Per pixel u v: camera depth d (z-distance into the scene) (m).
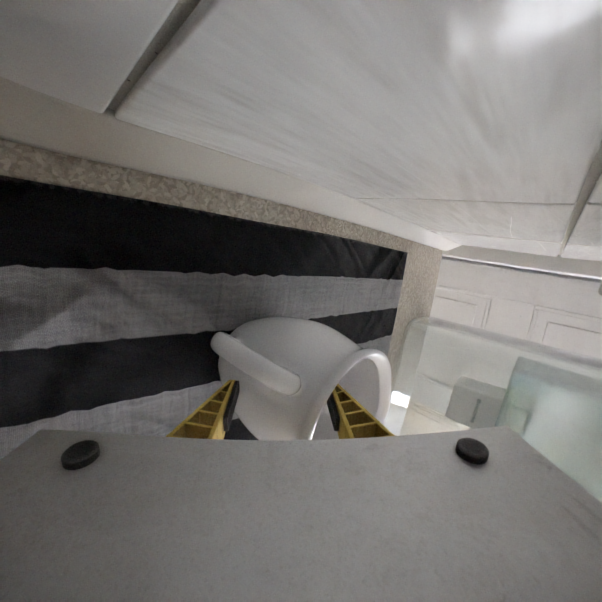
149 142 0.108
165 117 0.089
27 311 0.106
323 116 0.077
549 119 0.057
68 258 0.113
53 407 0.118
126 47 0.054
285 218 0.196
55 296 0.112
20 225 0.099
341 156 0.111
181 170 0.130
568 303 0.858
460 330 1.129
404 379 0.433
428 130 0.074
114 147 0.105
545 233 0.192
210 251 0.161
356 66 0.052
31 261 0.104
